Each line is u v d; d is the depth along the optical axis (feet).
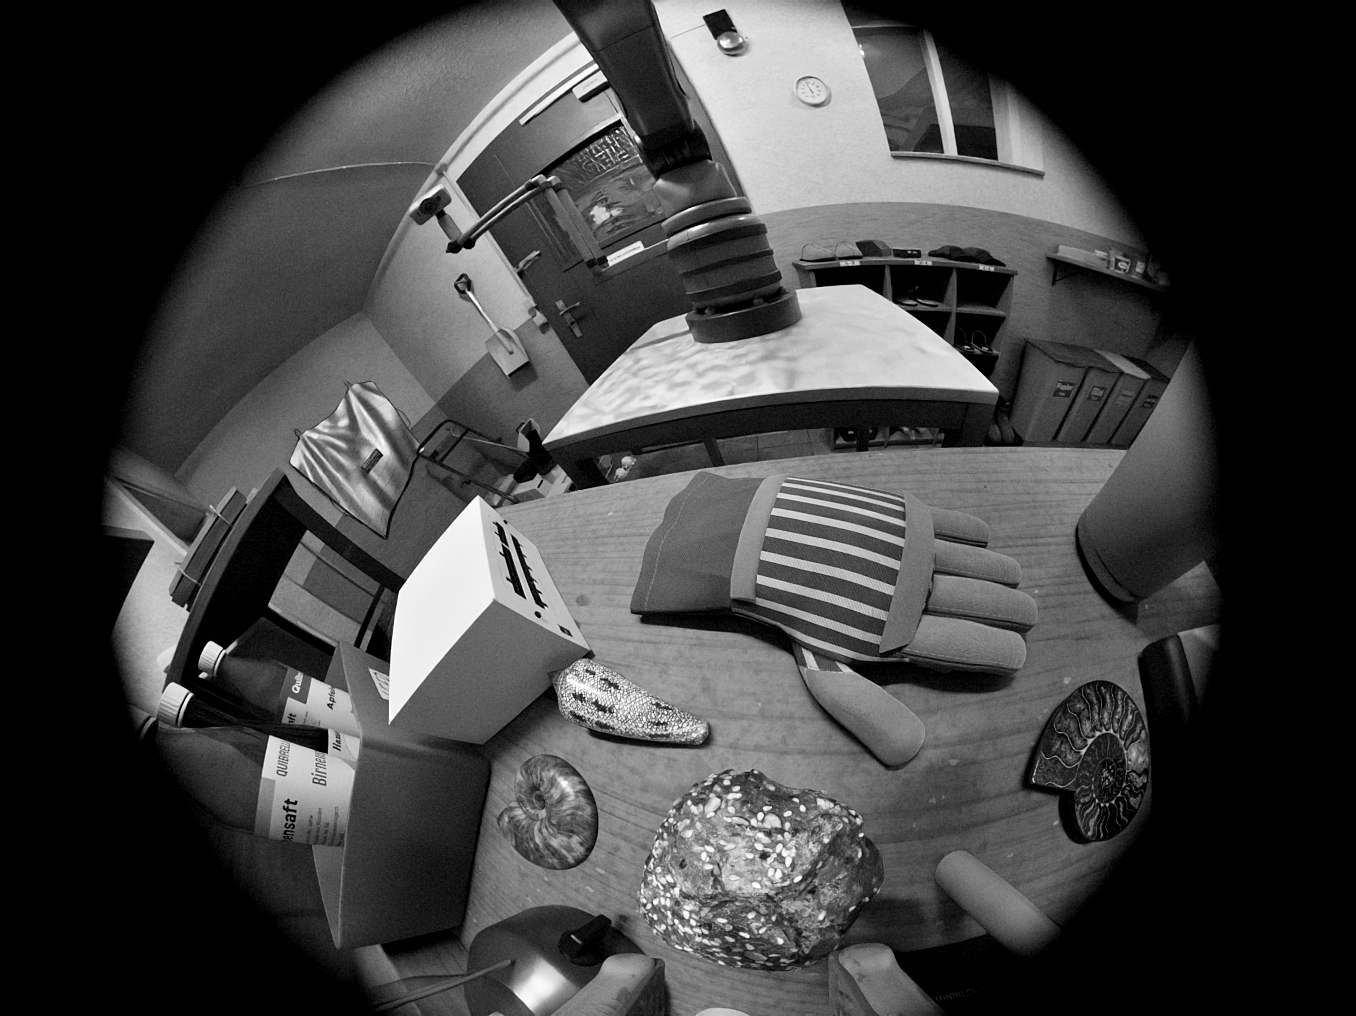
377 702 0.432
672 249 0.951
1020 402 2.200
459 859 0.286
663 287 3.240
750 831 0.234
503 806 0.423
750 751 0.379
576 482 1.533
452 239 0.977
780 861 0.181
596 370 4.684
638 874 0.274
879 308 0.982
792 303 1.052
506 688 0.508
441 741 0.462
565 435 1.244
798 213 1.959
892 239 1.730
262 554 0.567
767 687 0.437
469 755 0.474
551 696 0.585
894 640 0.297
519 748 0.520
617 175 4.057
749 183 1.766
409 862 0.184
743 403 0.869
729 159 1.512
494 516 0.750
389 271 2.612
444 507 6.535
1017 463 0.376
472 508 0.701
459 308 3.724
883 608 0.310
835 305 1.166
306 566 2.930
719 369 1.040
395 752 0.303
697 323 1.236
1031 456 0.353
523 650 0.493
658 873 0.217
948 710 0.260
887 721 0.251
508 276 3.262
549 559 0.889
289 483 0.601
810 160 1.242
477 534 0.581
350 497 3.952
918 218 1.284
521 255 2.813
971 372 0.497
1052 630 0.191
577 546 0.867
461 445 6.984
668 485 0.862
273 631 0.908
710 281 1.024
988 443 2.711
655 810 0.359
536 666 0.533
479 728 0.507
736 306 1.141
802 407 0.810
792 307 1.064
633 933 0.179
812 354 0.866
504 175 1.567
